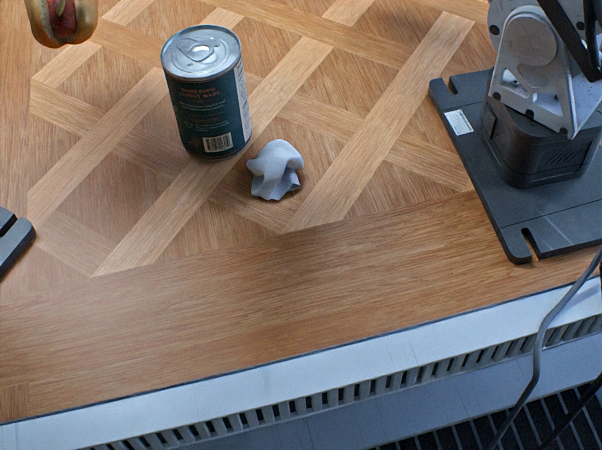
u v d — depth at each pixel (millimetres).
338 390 484
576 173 549
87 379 474
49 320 504
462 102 613
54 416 461
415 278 515
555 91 472
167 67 526
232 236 545
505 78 520
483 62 660
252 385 471
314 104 632
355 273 520
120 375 476
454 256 526
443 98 616
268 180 555
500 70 496
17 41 715
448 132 602
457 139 585
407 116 619
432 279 514
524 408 1152
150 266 531
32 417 461
